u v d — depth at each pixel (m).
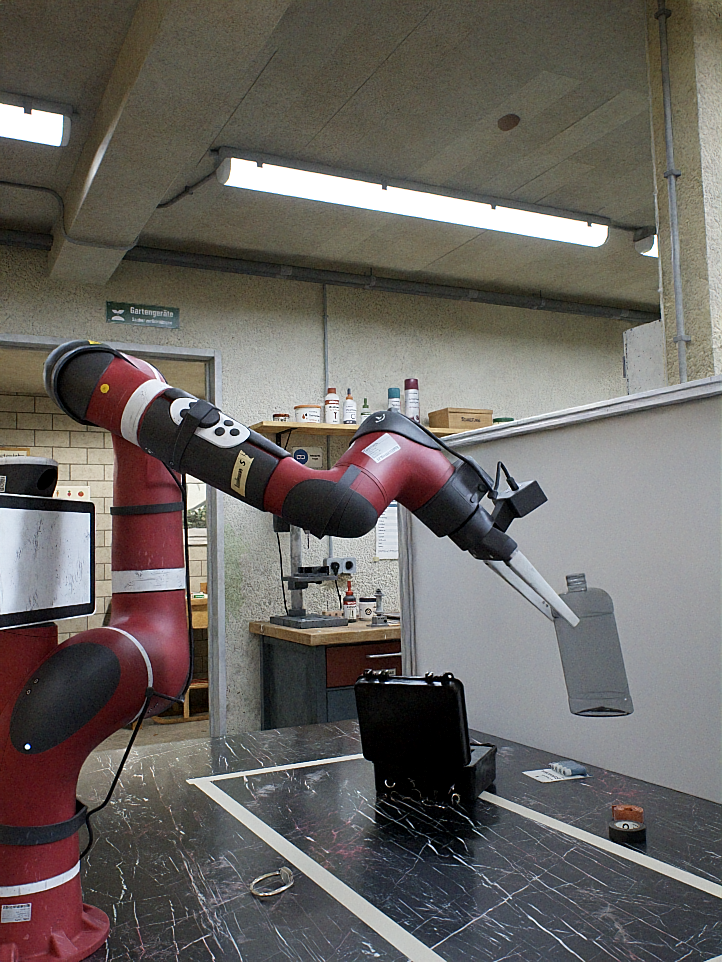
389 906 1.169
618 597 1.812
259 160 2.722
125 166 2.434
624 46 2.206
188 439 1.061
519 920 1.115
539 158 2.837
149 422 1.077
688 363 1.834
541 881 1.241
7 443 6.331
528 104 2.487
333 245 3.607
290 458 1.059
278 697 3.495
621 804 1.592
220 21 1.778
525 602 2.082
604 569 1.849
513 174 2.956
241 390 3.727
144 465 1.275
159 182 2.545
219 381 3.683
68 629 6.406
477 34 2.136
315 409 3.679
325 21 2.067
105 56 2.189
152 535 1.255
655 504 1.726
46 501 1.135
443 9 2.034
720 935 1.058
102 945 1.076
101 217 2.799
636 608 1.767
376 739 1.655
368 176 2.908
